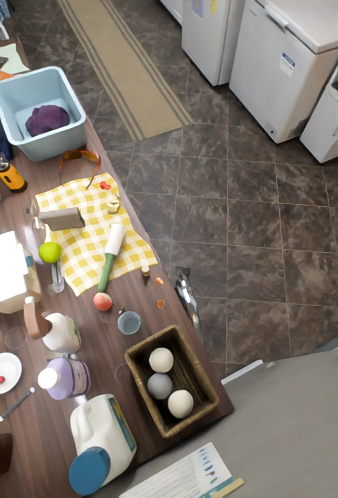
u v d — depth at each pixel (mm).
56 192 1067
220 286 1978
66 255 964
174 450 716
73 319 879
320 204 2277
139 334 865
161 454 746
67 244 981
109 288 922
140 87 2791
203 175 2367
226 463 458
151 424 769
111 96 2730
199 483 432
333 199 2300
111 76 2849
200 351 849
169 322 882
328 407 464
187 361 830
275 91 2223
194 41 2732
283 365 1144
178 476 510
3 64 1489
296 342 1835
